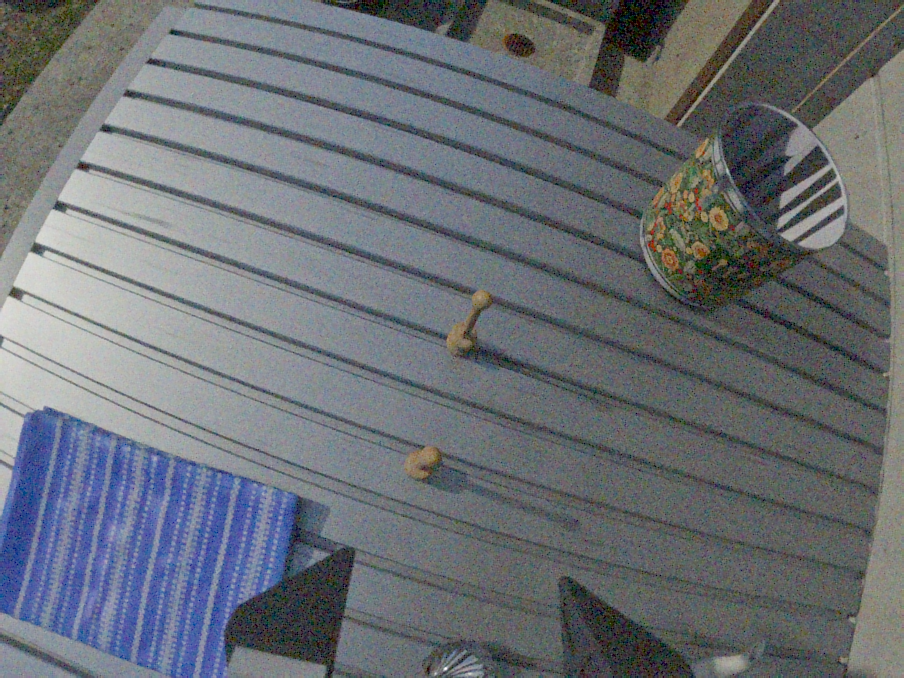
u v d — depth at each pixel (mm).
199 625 352
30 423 353
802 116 892
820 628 421
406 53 516
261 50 499
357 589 386
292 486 399
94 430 375
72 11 1424
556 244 477
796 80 836
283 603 136
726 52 884
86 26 1415
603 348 459
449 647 374
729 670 341
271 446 404
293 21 507
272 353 421
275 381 416
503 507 416
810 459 462
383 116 488
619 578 413
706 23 1102
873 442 478
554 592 404
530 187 488
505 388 439
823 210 382
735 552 430
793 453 461
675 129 533
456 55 517
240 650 117
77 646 340
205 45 486
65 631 331
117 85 466
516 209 488
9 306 396
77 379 404
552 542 414
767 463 455
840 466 465
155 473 370
